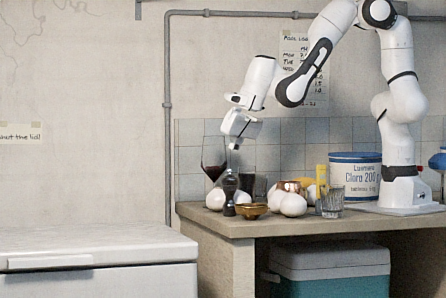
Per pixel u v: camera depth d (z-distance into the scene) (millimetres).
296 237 3567
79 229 3067
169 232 2994
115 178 3344
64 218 3296
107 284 2726
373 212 3060
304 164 3552
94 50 3298
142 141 3367
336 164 3381
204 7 3412
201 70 3420
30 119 3243
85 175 3311
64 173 3288
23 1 3216
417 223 2971
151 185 3385
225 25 3439
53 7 3248
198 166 3426
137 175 3368
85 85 3295
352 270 3106
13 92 3221
